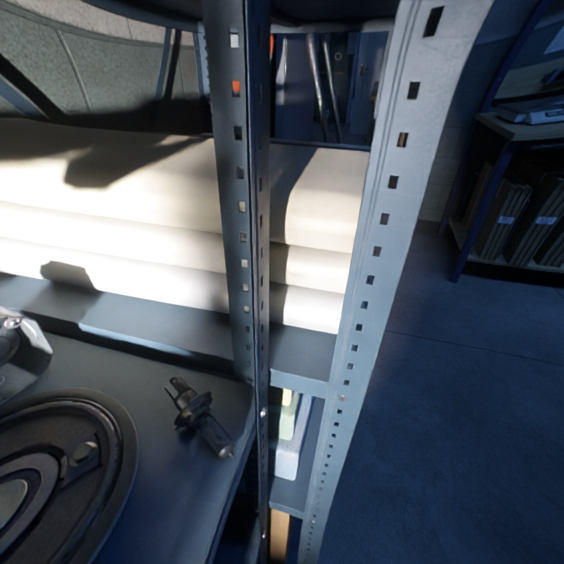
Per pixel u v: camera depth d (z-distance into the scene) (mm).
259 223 211
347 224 278
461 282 2059
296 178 318
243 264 348
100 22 693
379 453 1163
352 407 340
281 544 712
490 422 1272
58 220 391
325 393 343
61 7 628
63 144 410
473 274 2138
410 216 212
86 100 671
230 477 274
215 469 279
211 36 178
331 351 367
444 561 958
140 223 371
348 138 5511
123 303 431
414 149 190
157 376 359
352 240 284
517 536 1026
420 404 1331
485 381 1430
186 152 391
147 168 336
